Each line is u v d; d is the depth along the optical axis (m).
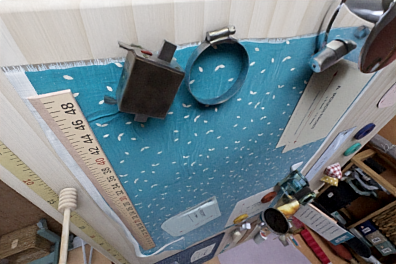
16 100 0.150
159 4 0.143
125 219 0.343
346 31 0.196
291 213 0.781
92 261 1.939
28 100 0.152
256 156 0.383
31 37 0.127
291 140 0.392
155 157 0.263
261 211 0.733
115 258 0.474
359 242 1.725
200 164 0.321
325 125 0.408
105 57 0.153
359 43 0.190
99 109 0.182
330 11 0.203
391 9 0.166
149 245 0.488
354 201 2.084
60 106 0.161
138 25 0.147
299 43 0.222
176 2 0.146
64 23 0.129
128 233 0.400
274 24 0.192
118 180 0.259
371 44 0.187
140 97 0.156
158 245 0.531
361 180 1.769
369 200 1.935
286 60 0.233
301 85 0.279
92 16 0.132
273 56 0.220
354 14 0.187
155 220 0.407
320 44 0.226
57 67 0.145
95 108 0.179
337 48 0.202
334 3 0.200
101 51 0.149
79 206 0.273
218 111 0.248
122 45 0.136
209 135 0.276
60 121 0.170
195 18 0.159
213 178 0.376
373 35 0.180
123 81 0.154
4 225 1.538
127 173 0.263
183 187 0.353
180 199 0.383
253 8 0.173
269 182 0.528
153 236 0.468
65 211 0.222
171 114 0.221
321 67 0.209
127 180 0.274
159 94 0.162
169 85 0.160
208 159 0.320
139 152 0.244
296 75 0.260
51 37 0.131
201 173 0.343
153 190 0.320
